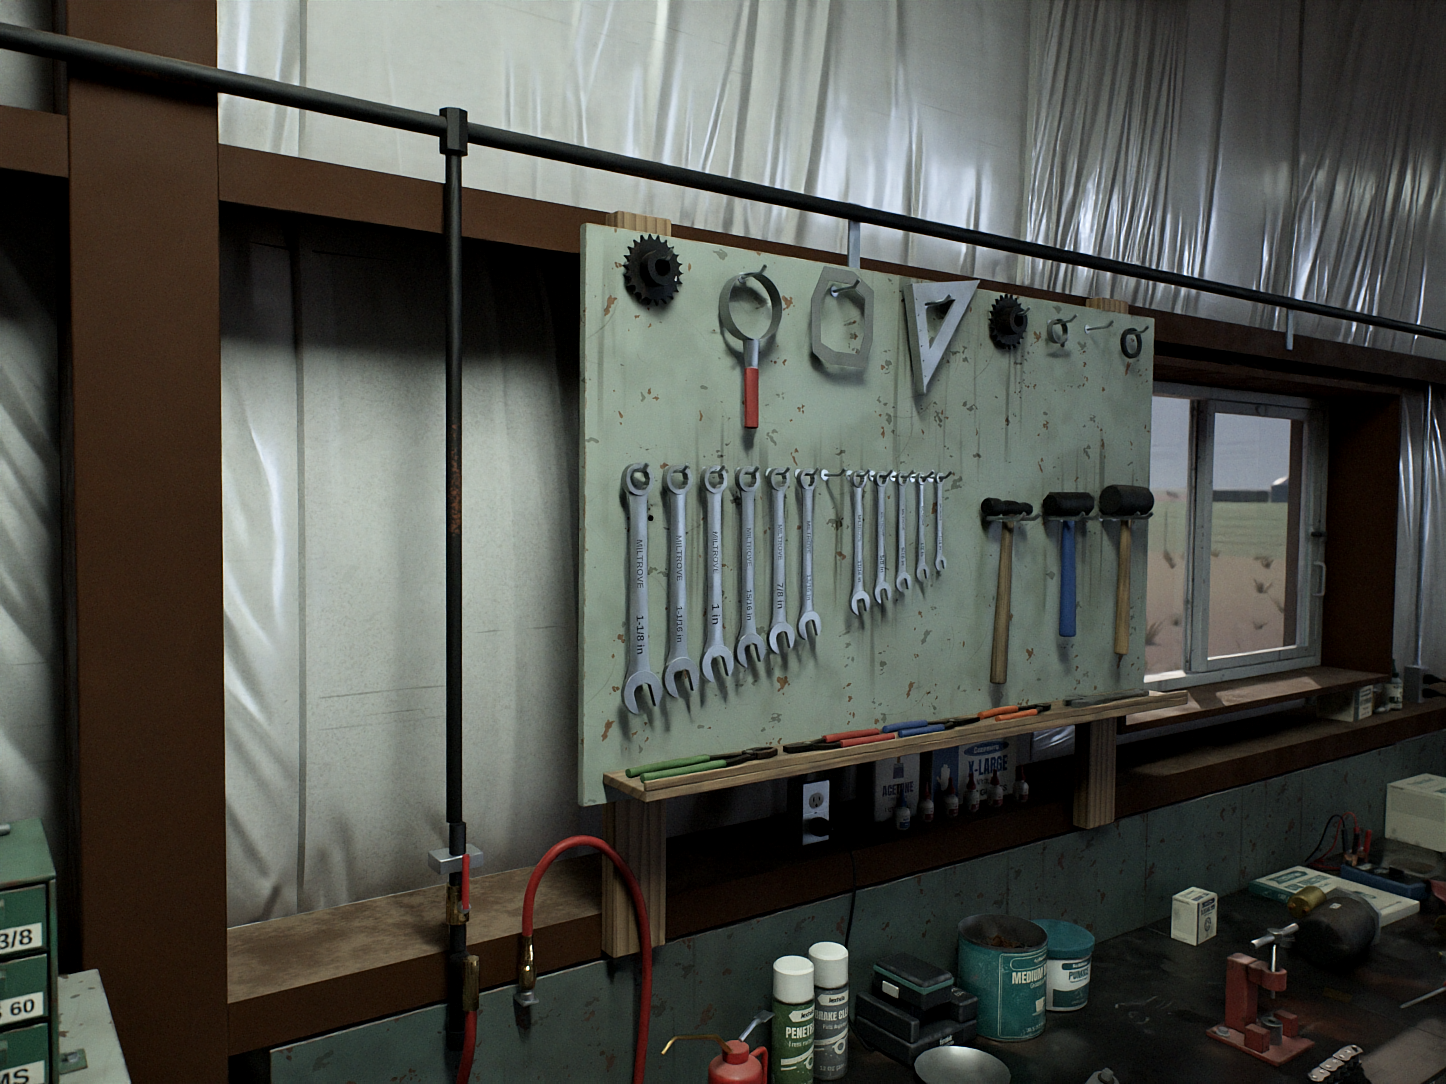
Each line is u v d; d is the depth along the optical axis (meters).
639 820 1.584
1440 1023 1.955
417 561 1.629
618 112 1.796
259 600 1.499
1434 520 3.605
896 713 1.848
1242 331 2.516
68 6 1.168
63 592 1.334
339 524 1.559
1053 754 2.560
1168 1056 1.830
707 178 1.612
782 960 1.722
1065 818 2.219
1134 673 2.235
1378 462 3.032
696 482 1.593
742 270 1.624
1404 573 3.480
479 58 1.653
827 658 1.754
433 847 1.676
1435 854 2.881
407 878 1.668
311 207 1.322
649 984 1.586
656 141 1.840
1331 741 2.846
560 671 1.763
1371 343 3.346
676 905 1.676
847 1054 1.771
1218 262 2.825
